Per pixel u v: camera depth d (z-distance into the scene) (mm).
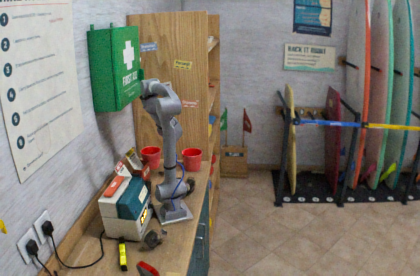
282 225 2484
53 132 900
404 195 2577
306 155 3290
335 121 2355
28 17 697
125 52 1196
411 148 3057
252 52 2927
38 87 800
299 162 3335
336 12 2625
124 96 1222
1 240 631
